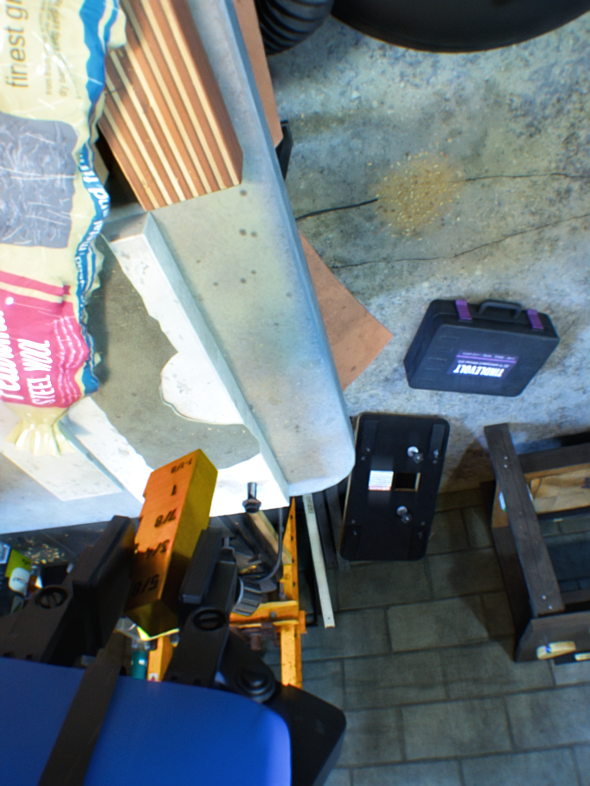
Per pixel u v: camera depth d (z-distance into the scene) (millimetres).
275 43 452
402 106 1119
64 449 398
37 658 132
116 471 475
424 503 2095
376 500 2064
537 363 1637
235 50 234
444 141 1184
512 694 1948
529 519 1829
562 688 1917
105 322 332
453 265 1470
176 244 318
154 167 246
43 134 202
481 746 1866
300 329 379
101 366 364
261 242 320
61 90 191
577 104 1115
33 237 248
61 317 292
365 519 2079
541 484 1978
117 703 114
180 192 257
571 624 1567
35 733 103
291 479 544
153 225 301
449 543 2369
